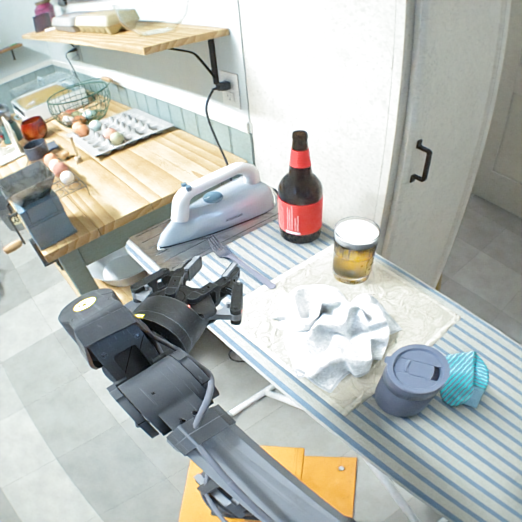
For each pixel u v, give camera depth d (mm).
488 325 741
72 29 1117
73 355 1720
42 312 1900
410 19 556
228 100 1055
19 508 1192
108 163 1232
